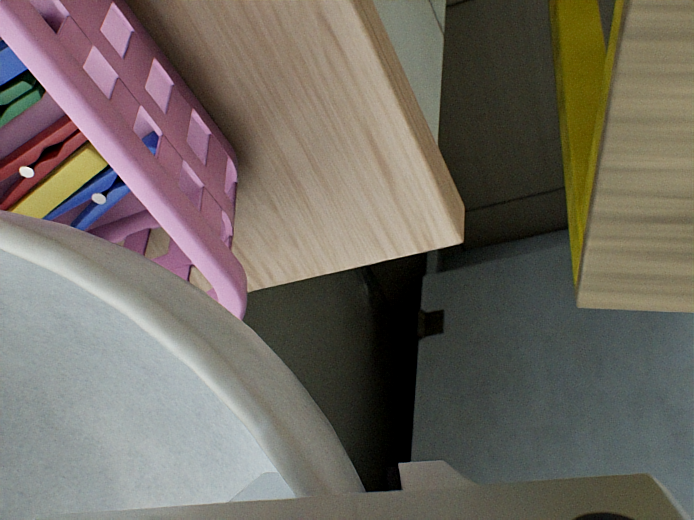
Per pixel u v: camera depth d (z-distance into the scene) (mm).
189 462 185
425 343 1349
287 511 90
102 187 407
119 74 335
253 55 373
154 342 170
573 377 1208
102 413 187
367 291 1539
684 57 487
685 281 592
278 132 398
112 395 185
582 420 1158
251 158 409
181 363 171
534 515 85
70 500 194
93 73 382
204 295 134
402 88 390
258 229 436
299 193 419
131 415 186
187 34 370
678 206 553
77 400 187
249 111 392
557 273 1343
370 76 374
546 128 1351
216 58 376
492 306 1348
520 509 86
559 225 1470
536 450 1154
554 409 1186
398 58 435
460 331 1339
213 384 114
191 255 338
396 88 381
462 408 1243
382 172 406
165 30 370
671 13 472
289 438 114
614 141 527
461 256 1518
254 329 1145
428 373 1308
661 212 557
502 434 1190
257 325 1155
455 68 1300
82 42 321
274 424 114
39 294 166
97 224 439
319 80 378
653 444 1098
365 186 412
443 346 1332
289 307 1251
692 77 495
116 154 310
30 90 380
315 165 407
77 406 188
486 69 1296
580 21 799
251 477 176
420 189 410
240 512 90
